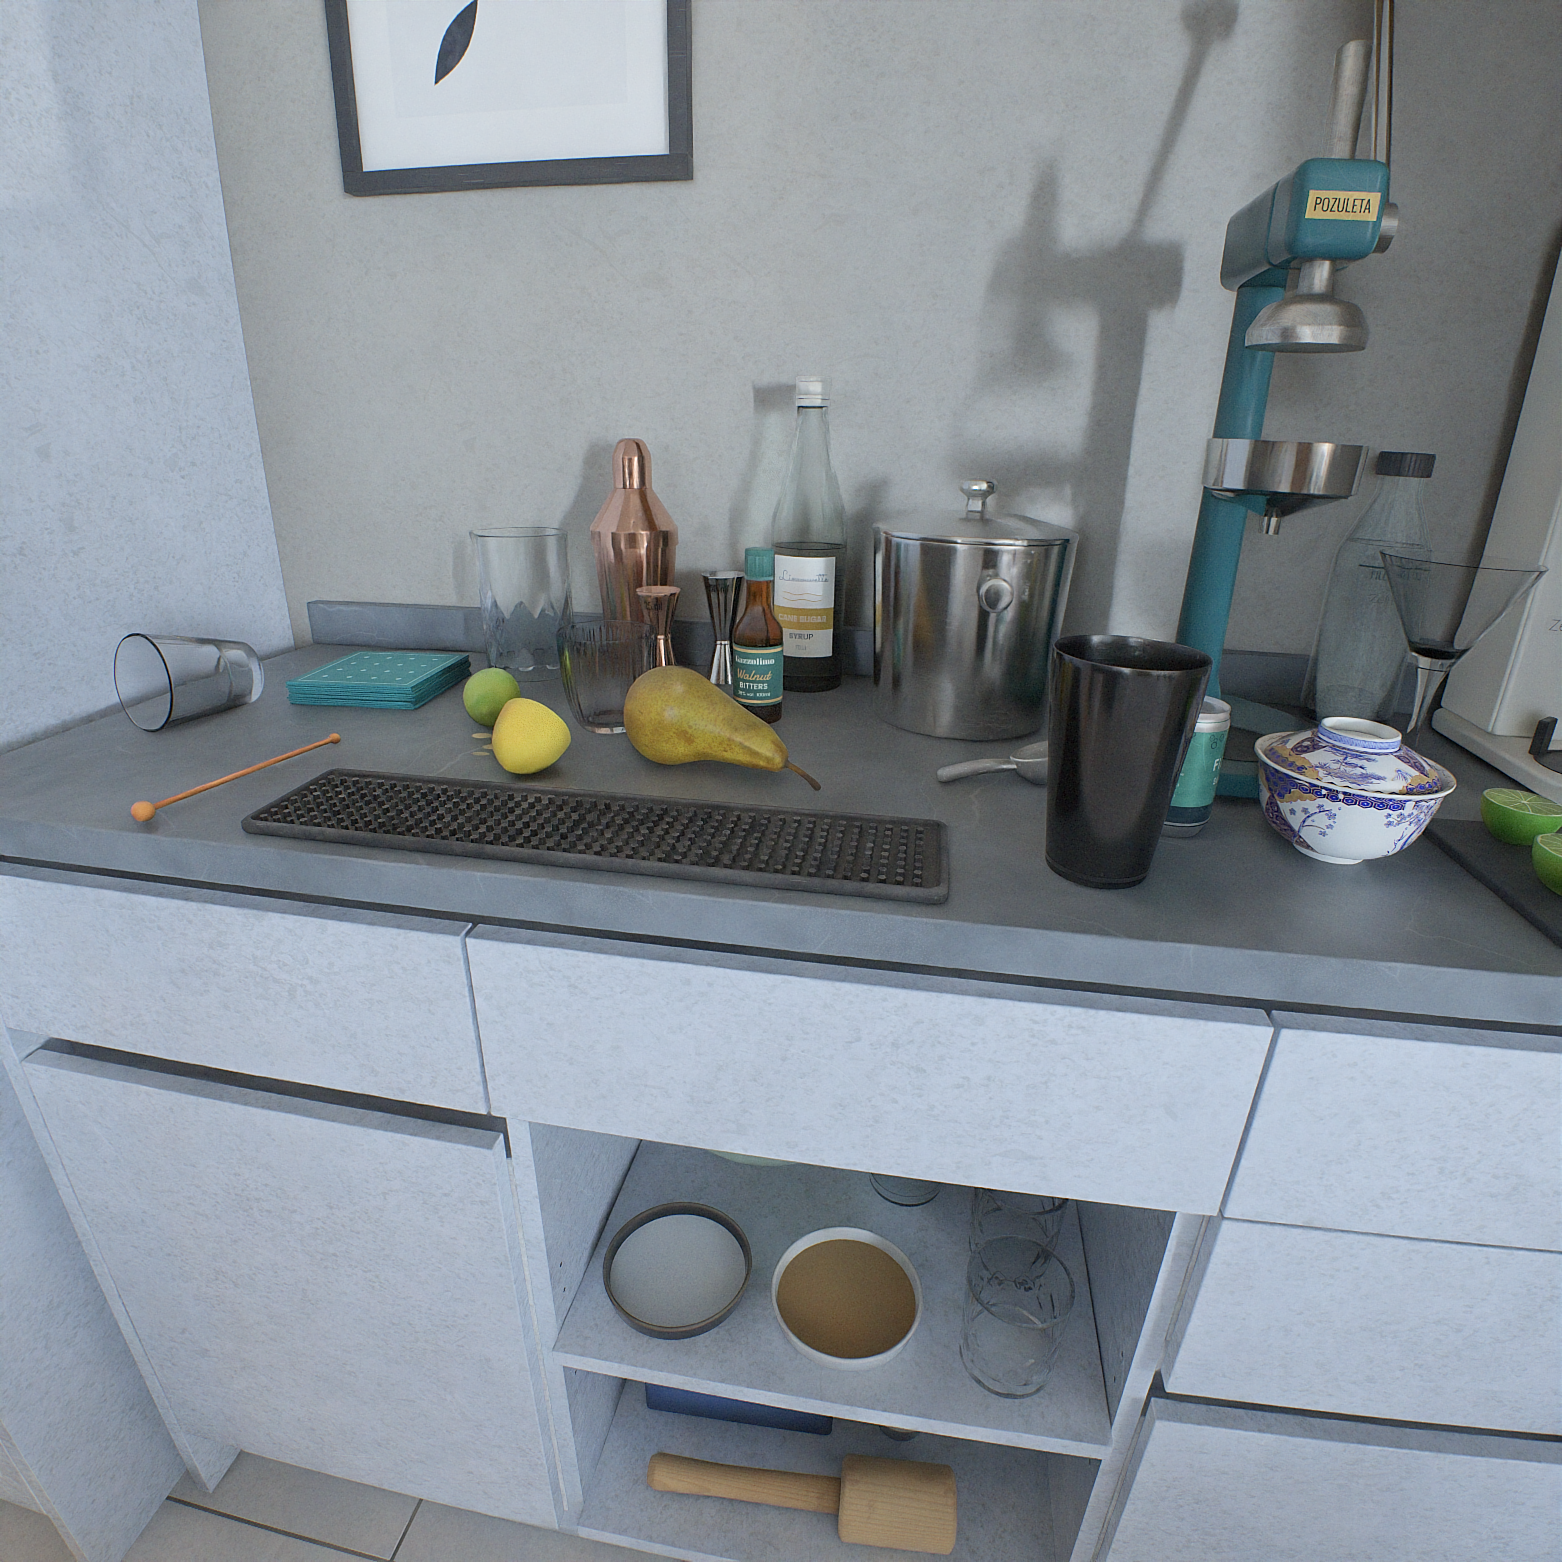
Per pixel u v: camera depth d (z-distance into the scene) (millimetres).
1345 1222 528
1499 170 696
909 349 830
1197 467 825
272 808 563
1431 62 677
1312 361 775
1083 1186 550
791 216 804
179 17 791
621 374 882
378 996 591
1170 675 441
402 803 588
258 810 560
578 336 875
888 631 748
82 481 760
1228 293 767
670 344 863
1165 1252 587
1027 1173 554
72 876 617
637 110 781
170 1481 927
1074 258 778
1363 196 521
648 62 764
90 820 560
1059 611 730
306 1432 831
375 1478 841
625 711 659
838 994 527
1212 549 726
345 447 957
